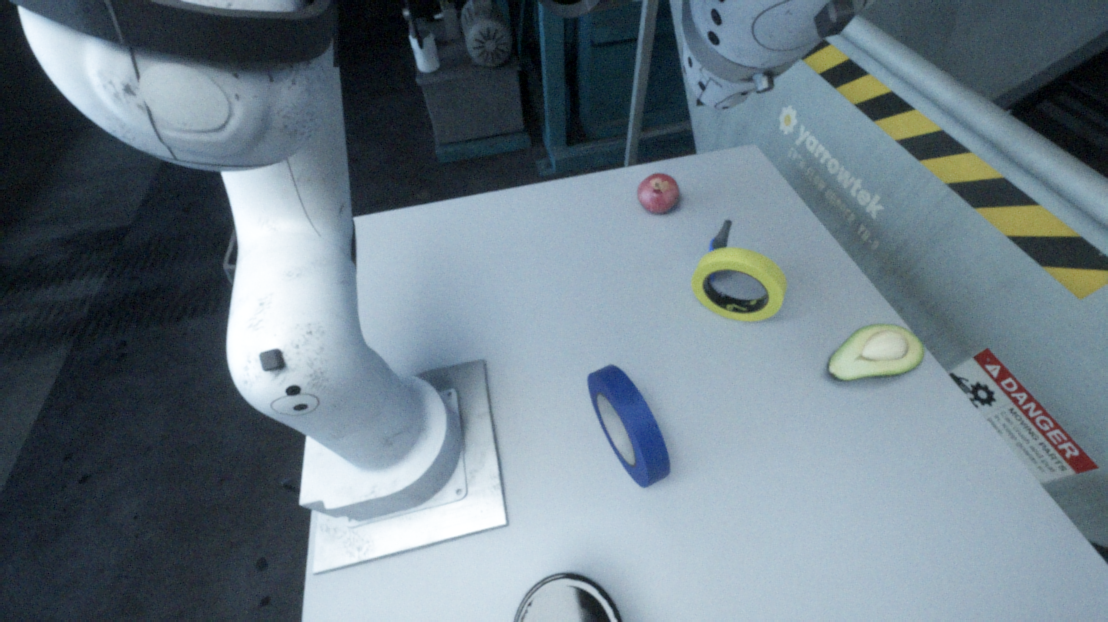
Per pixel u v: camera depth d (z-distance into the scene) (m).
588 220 0.716
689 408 0.524
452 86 1.861
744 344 0.571
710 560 0.433
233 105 0.135
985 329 0.575
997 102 1.206
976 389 0.602
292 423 0.297
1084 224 0.457
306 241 0.310
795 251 0.659
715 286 0.596
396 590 0.430
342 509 0.403
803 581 0.420
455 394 0.529
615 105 2.022
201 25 0.115
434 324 0.610
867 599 0.410
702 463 0.487
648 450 0.392
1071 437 0.506
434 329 0.605
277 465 1.314
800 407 0.519
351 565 0.436
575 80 2.149
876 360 0.513
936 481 0.466
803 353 0.560
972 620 0.397
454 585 0.430
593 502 0.468
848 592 0.413
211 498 1.266
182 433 1.385
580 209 0.732
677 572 0.428
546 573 0.433
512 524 0.459
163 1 0.110
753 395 0.530
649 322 0.597
